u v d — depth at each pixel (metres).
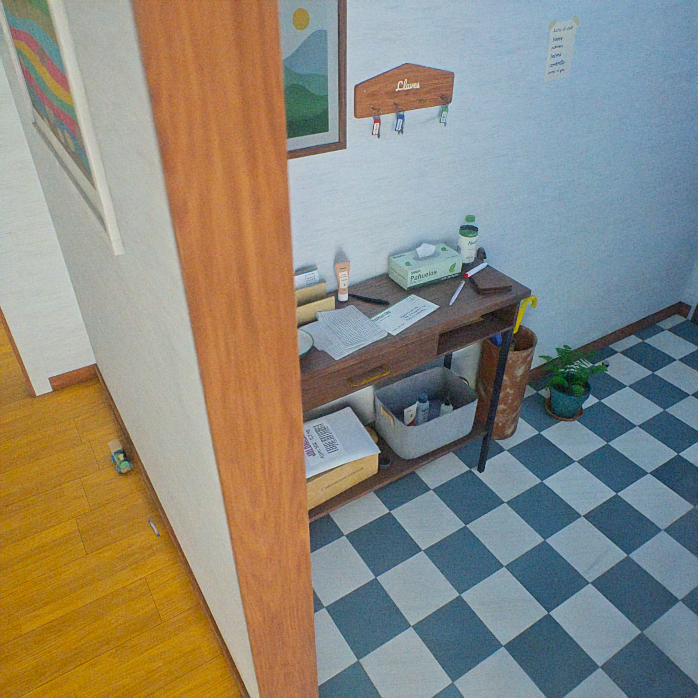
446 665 1.764
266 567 1.069
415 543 2.112
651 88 2.239
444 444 2.173
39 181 2.303
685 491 2.316
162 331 0.992
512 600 1.936
